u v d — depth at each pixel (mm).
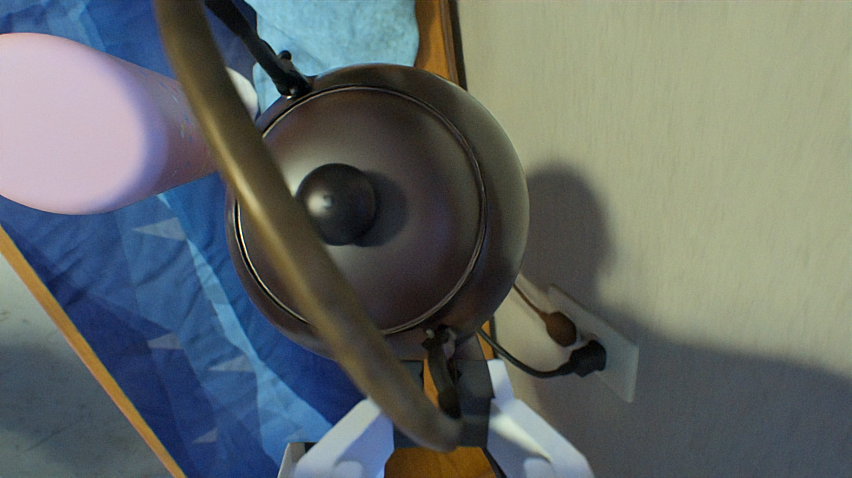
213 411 432
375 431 80
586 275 301
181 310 378
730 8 149
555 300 354
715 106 166
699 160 181
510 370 567
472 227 102
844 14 118
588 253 290
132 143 128
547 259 357
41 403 525
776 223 155
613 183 242
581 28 230
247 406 446
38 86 114
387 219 92
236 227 107
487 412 86
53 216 312
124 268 346
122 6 282
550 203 323
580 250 300
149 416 406
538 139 313
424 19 365
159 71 304
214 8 81
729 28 151
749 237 168
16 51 110
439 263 97
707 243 189
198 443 440
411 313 103
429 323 114
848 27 118
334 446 71
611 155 237
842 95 124
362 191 80
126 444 593
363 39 332
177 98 160
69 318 343
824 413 157
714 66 161
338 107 97
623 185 234
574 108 258
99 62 120
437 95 116
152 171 135
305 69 339
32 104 115
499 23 319
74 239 323
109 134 125
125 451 597
